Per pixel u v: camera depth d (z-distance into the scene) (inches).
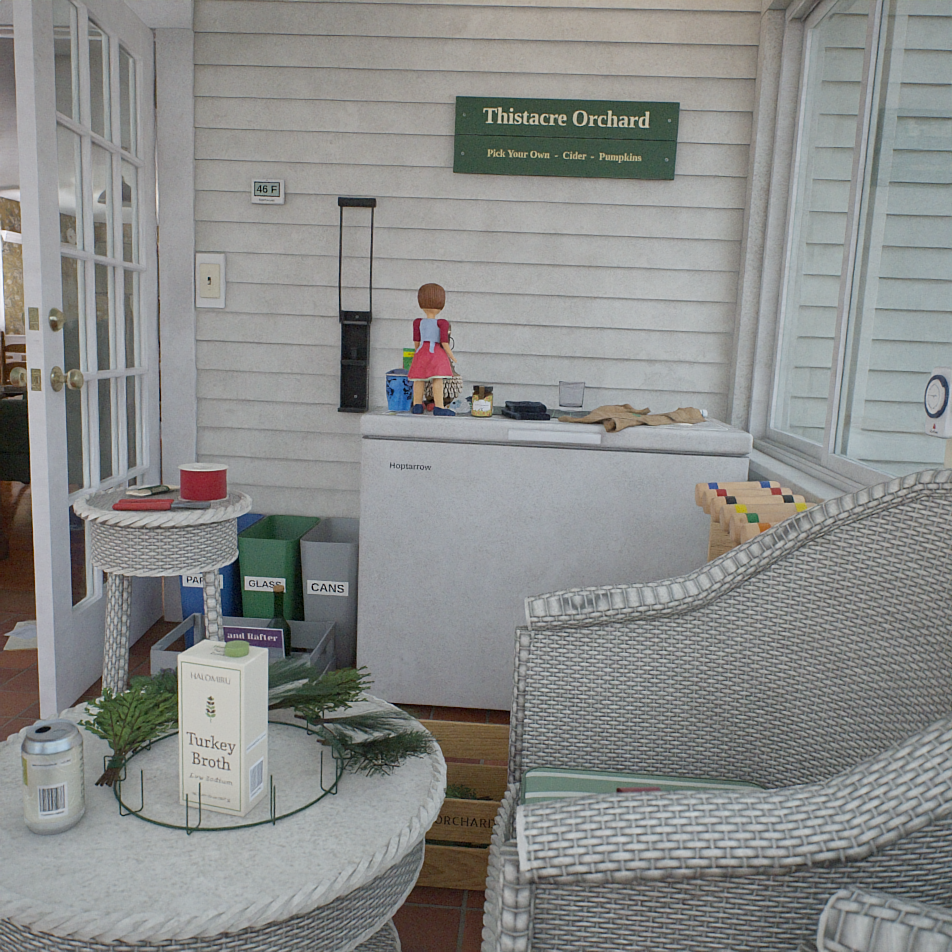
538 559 91.40
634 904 31.19
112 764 44.38
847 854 27.44
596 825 28.69
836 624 50.97
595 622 54.04
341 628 106.72
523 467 89.99
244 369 117.08
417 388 92.60
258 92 111.46
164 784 44.82
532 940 31.56
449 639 93.38
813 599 51.92
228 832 40.80
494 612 92.60
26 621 119.66
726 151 109.24
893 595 48.60
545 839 28.81
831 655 51.00
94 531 63.81
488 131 109.64
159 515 61.20
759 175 106.36
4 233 360.92
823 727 51.05
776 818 28.06
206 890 36.52
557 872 28.54
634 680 53.99
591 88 109.01
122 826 40.91
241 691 41.10
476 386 92.37
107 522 61.25
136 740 46.55
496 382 115.63
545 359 114.69
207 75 111.74
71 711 52.69
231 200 114.01
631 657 54.11
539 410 92.22
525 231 111.97
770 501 71.80
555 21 108.07
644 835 28.29
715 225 110.56
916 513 48.24
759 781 53.03
